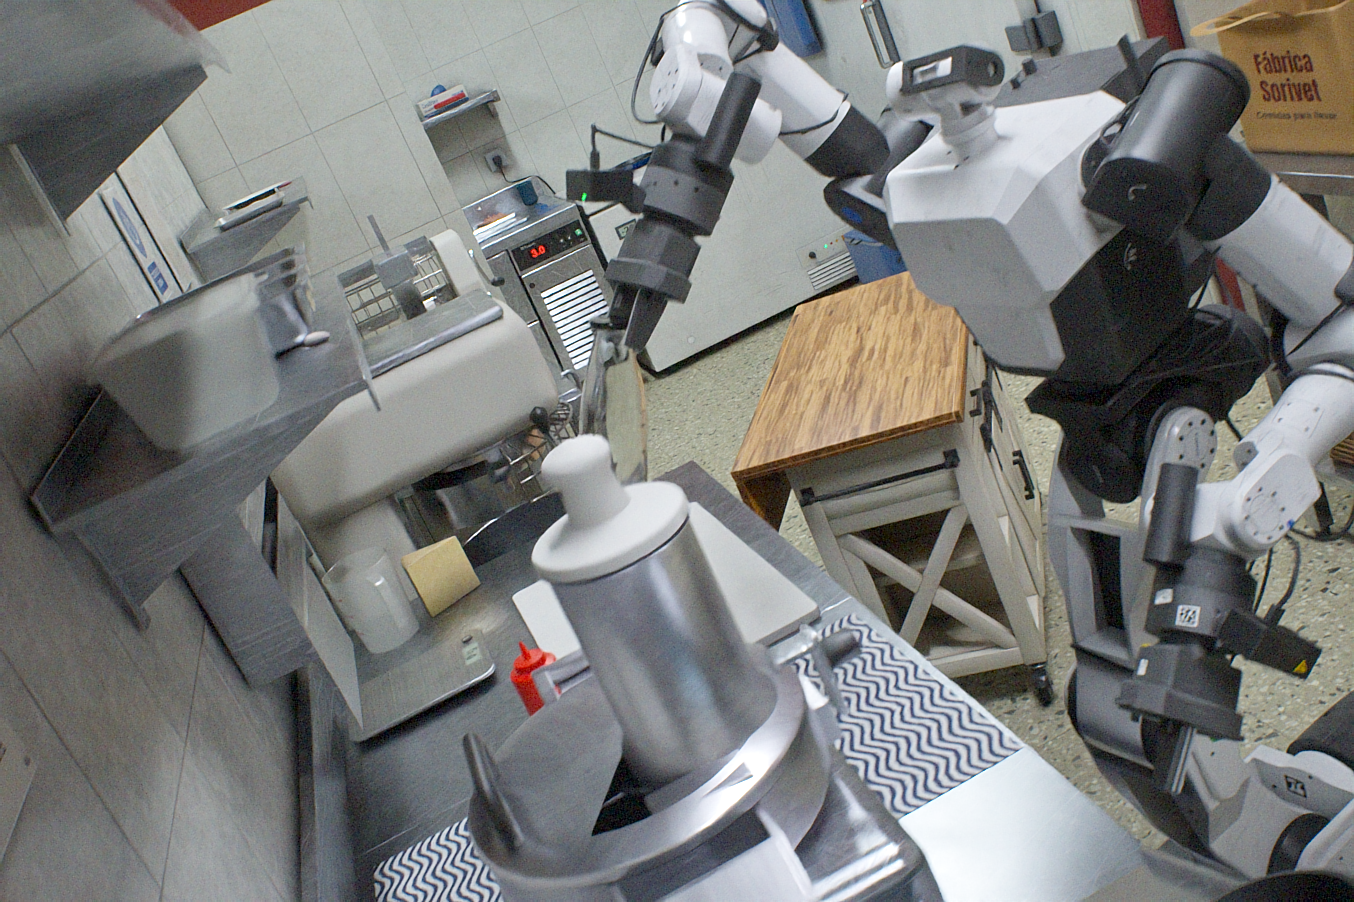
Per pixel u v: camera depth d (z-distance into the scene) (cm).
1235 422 352.2
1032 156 135.0
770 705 91.0
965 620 275.0
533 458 251.8
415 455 237.9
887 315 319.8
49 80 114.8
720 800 84.7
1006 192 136.0
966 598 292.8
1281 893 74.5
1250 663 262.6
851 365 298.0
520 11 611.1
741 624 168.7
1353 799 177.1
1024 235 136.6
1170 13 378.1
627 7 623.1
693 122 132.8
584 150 632.8
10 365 130.6
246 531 155.7
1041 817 117.9
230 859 121.5
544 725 101.3
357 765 178.6
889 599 292.7
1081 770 254.0
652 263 131.5
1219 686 119.7
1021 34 418.1
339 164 417.0
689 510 88.4
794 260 593.7
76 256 186.3
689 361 601.4
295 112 410.2
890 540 291.0
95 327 175.7
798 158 583.6
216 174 408.3
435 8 601.3
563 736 98.7
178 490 127.0
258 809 138.4
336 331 148.1
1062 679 281.9
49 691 99.4
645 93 634.3
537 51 617.0
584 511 86.4
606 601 85.1
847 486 268.0
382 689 193.0
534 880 85.8
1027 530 295.9
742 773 85.8
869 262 574.8
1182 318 152.0
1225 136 126.1
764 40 157.9
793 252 592.7
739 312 592.5
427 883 146.5
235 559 156.1
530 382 240.5
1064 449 162.4
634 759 91.3
